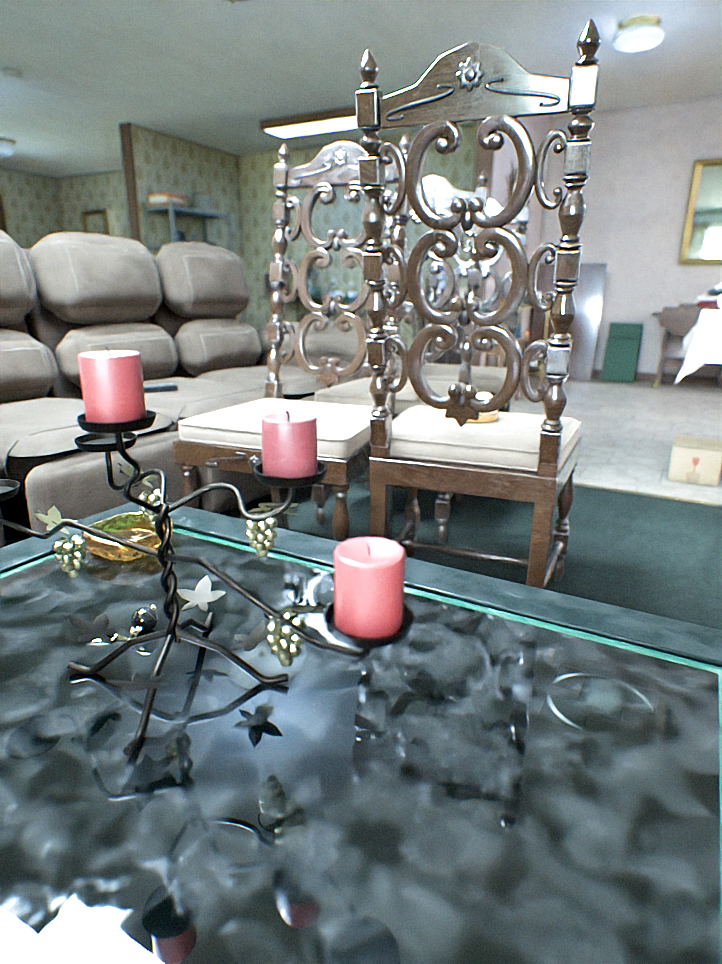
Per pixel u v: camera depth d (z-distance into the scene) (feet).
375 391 4.515
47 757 1.848
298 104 18.072
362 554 1.481
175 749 1.885
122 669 2.281
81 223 30.139
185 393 7.065
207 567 1.788
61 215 30.661
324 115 18.683
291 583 2.967
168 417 6.382
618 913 1.398
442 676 2.257
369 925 1.366
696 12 11.966
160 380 7.764
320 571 3.098
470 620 2.646
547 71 15.206
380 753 1.877
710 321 7.980
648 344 19.287
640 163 18.159
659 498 8.355
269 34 13.179
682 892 1.449
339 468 4.707
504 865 1.513
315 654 2.387
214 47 13.910
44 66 15.195
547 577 5.019
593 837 1.593
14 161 26.503
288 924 1.367
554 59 14.426
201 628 2.452
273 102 17.904
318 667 2.304
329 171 5.820
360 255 5.804
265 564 3.171
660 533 7.126
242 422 5.089
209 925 1.363
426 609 2.735
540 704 2.108
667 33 12.936
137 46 13.895
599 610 2.728
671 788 1.754
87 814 1.649
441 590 2.900
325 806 1.682
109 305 7.306
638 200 18.424
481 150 15.030
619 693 2.171
